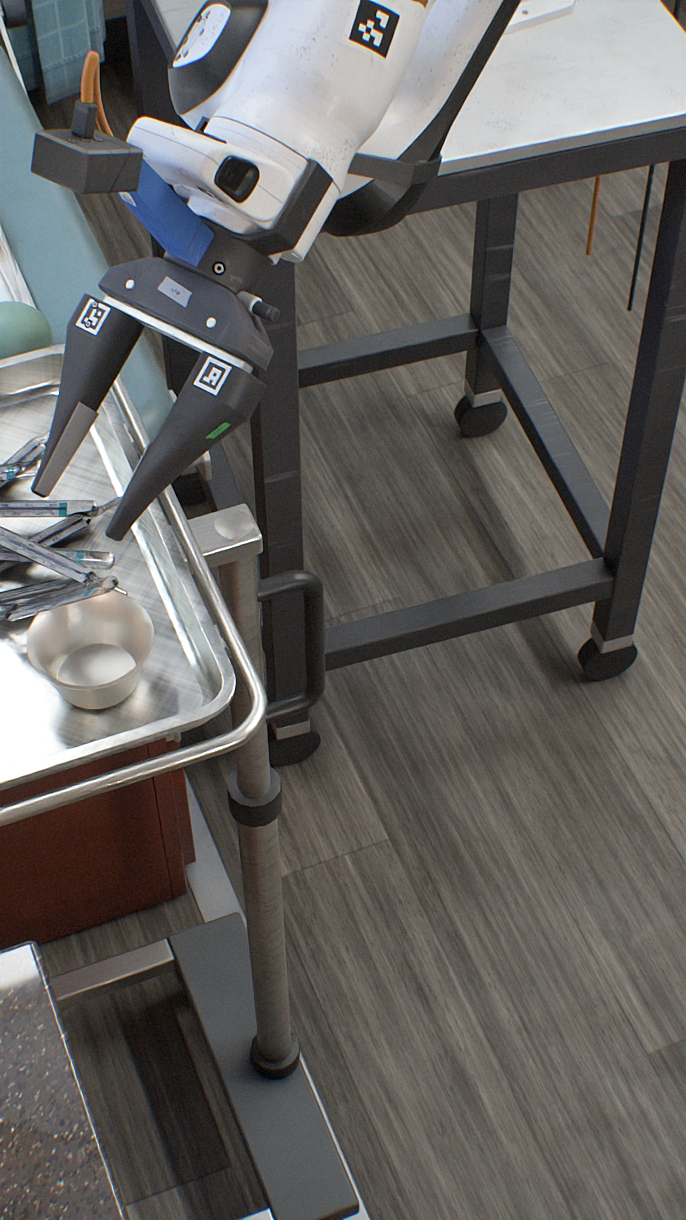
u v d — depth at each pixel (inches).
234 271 39.92
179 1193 69.30
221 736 38.27
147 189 37.36
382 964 75.57
